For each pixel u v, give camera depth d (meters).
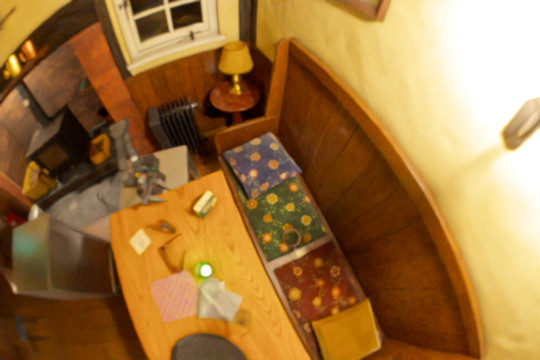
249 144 1.297
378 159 0.667
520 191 0.208
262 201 1.235
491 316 0.264
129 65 1.036
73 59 1.063
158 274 0.765
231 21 1.157
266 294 0.776
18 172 1.040
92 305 1.128
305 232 1.166
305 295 0.997
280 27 0.942
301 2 0.689
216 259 0.830
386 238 0.751
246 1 1.042
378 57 0.520
